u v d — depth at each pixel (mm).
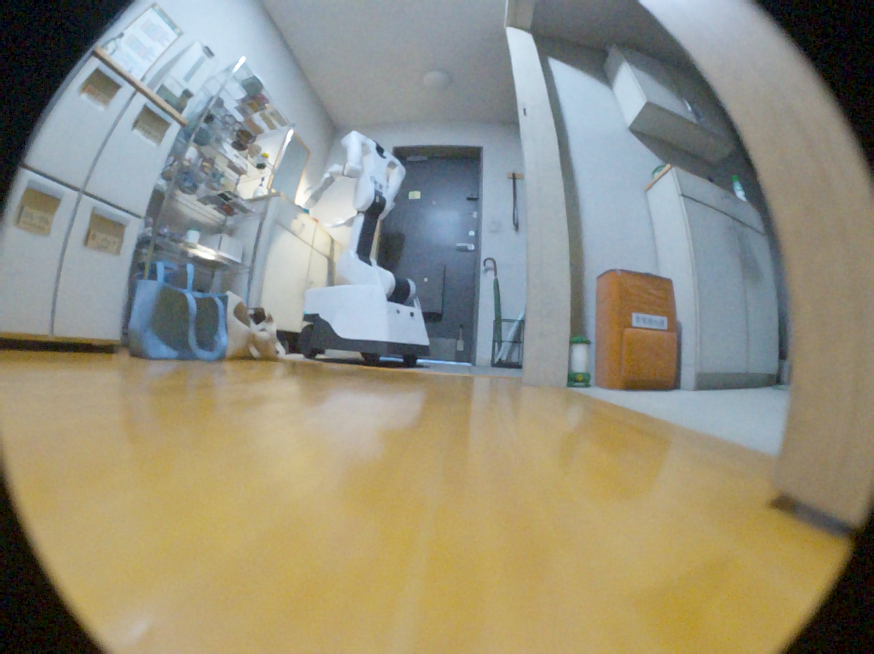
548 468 201
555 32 969
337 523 113
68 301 258
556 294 841
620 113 969
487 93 1860
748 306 667
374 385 639
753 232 670
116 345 637
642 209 947
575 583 74
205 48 396
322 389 508
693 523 90
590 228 960
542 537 110
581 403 521
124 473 78
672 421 327
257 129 1184
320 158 2206
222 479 123
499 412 426
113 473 71
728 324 675
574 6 706
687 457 184
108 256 386
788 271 76
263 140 1382
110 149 257
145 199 476
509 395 616
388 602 68
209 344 766
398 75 1674
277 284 1433
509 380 1000
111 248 391
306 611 55
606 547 94
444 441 271
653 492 137
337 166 1551
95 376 210
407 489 161
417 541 108
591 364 940
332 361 1388
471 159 2393
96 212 287
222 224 1223
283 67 1223
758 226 668
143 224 646
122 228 416
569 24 867
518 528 120
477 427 329
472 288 2339
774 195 73
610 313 770
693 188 702
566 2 693
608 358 768
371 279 1339
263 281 1301
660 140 949
